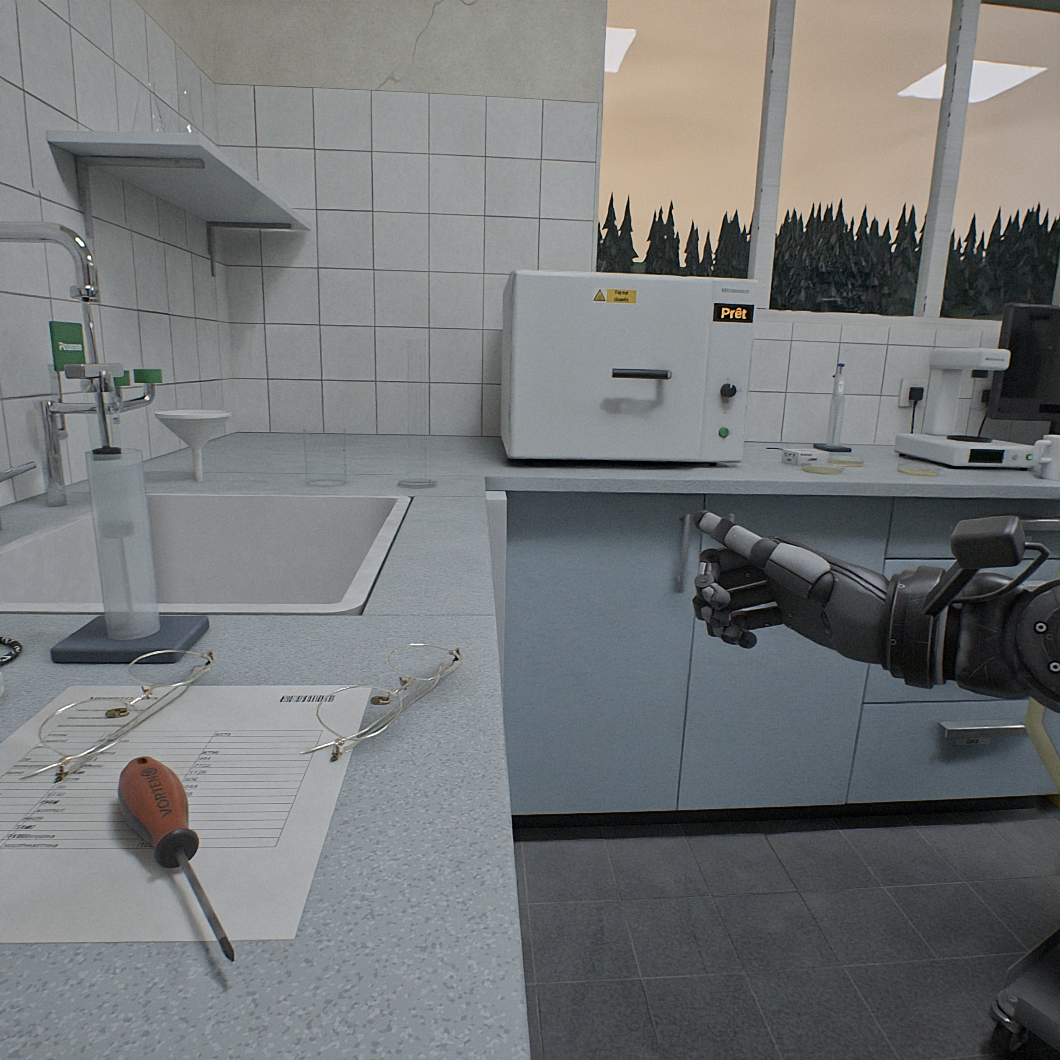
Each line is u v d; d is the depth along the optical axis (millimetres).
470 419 2015
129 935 266
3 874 293
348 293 1909
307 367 1946
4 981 243
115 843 316
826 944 1380
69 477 1147
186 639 522
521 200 1888
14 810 335
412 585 694
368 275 1902
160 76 1455
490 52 1796
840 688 1591
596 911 1456
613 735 1573
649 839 1685
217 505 1096
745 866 1599
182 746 398
